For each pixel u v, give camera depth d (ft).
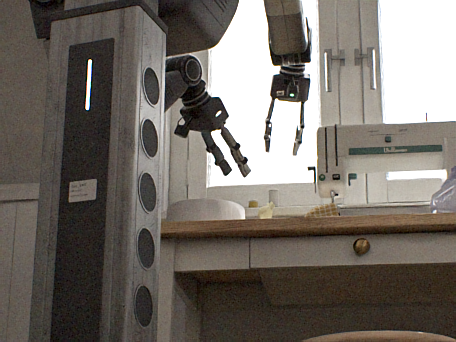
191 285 7.999
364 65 9.336
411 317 8.319
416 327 8.287
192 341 8.144
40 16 6.523
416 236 6.923
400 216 6.851
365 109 9.191
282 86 8.106
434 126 7.730
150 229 5.138
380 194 8.908
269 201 8.541
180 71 7.364
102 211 4.993
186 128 7.526
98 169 5.079
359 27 9.643
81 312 4.856
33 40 8.375
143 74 5.269
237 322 8.481
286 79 8.077
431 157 7.708
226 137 7.648
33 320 4.945
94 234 4.968
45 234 5.077
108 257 4.907
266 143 8.335
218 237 7.100
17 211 9.059
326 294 7.799
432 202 7.245
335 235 6.995
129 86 5.180
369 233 6.995
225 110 7.600
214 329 8.485
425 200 8.841
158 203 5.267
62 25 5.463
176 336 8.505
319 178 7.690
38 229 5.101
